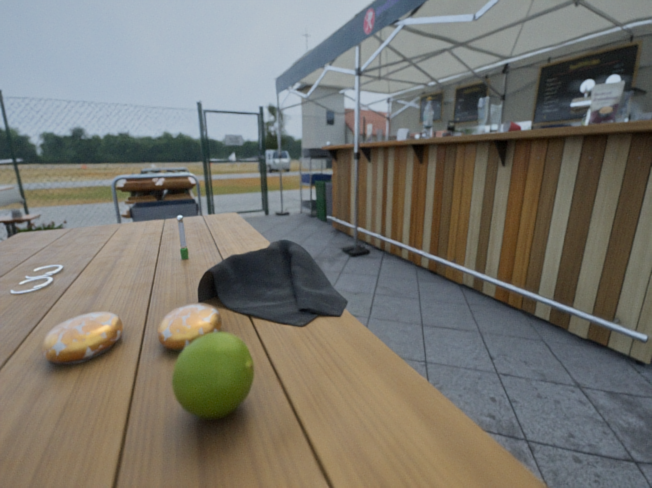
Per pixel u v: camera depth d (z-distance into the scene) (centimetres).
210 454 21.8
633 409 131.6
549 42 379.6
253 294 46.3
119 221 256.3
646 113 580.9
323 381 29.1
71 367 31.1
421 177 286.3
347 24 312.3
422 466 20.8
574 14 337.8
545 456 112.0
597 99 160.8
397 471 20.5
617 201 157.8
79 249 72.3
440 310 221.7
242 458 21.5
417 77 576.2
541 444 117.1
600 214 164.9
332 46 345.0
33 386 28.4
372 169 357.6
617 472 105.2
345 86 614.2
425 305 229.6
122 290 49.4
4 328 38.3
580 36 353.7
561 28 357.6
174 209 216.3
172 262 62.8
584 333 177.8
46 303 45.0
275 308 42.8
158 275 55.8
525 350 174.0
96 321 33.7
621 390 142.8
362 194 382.7
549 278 192.2
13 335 36.8
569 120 365.9
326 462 21.2
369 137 351.4
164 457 21.6
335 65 556.7
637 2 293.7
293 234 446.4
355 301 237.7
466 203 243.7
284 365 31.4
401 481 19.8
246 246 74.0
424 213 288.3
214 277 42.8
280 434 23.4
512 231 211.3
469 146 235.2
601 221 164.8
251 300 45.2
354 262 325.9
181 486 19.7
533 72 406.6
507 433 121.5
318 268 52.7
